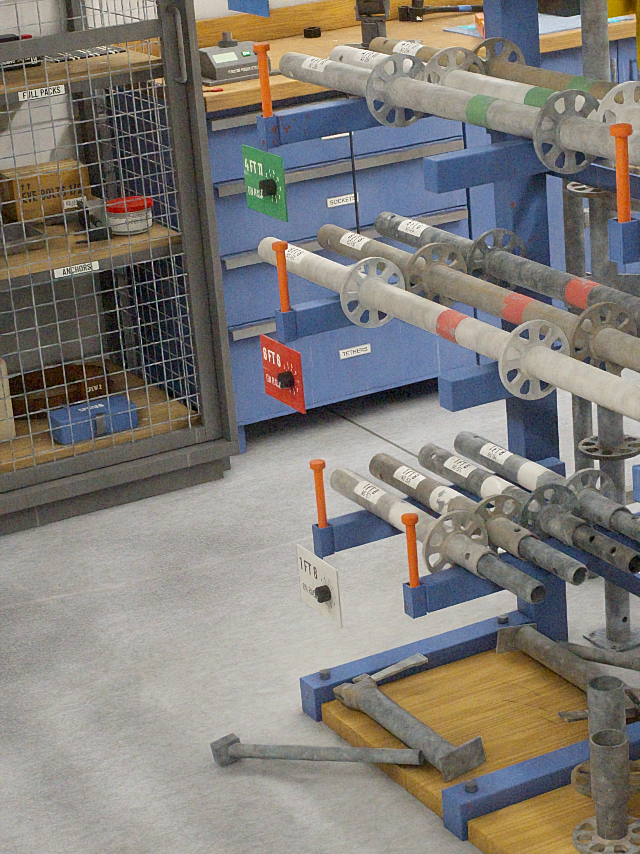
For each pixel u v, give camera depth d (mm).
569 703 3672
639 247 2578
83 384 5096
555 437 3850
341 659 4005
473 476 3656
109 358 5558
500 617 3933
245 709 3839
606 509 3455
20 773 3676
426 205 5197
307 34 5484
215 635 4158
